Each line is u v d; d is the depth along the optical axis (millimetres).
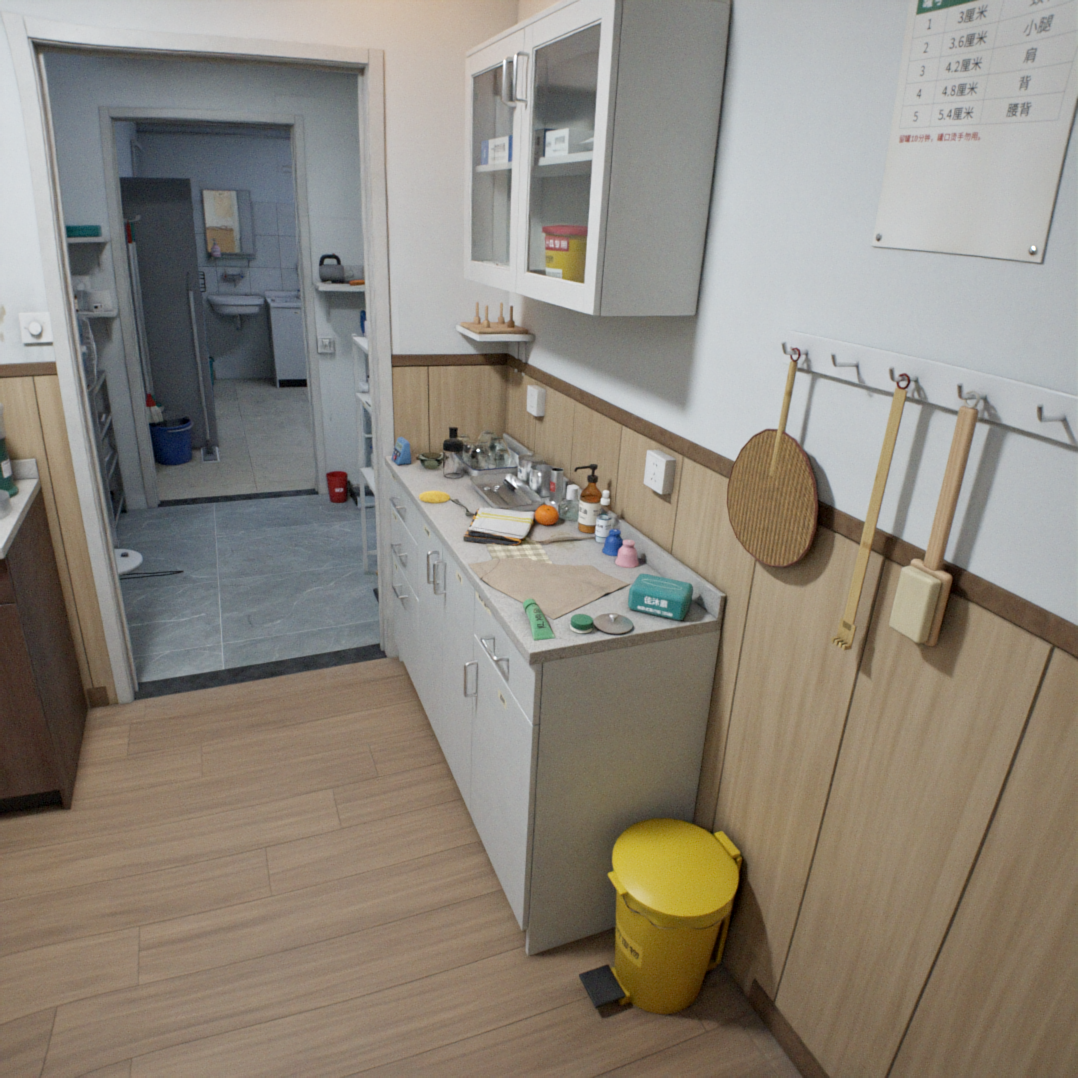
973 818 1133
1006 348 1019
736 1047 1627
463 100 2404
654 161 1496
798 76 1312
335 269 4217
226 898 1933
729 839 1752
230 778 2350
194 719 2611
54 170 2090
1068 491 959
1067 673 977
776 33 1346
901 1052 1299
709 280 1610
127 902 1890
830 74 1244
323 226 4211
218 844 2101
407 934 1869
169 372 5243
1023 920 1059
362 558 3888
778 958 1621
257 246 7417
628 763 1725
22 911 1829
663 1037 1647
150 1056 1526
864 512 1282
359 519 4385
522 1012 1692
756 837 1655
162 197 4852
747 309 1506
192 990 1679
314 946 1820
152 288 5019
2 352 2157
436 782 2376
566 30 1541
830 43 1234
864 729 1328
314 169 4092
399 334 2587
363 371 4575
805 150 1320
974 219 1034
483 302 2660
